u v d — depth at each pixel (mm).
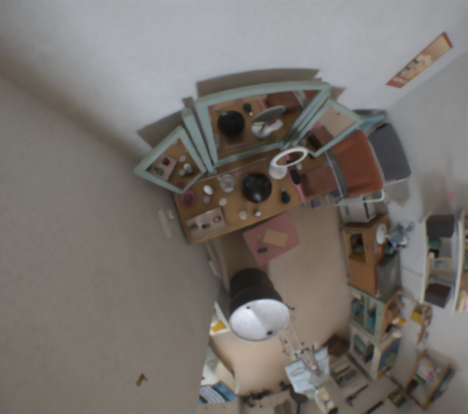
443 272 414
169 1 100
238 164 976
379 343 775
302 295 1601
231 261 1641
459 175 299
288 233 1230
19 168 85
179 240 851
